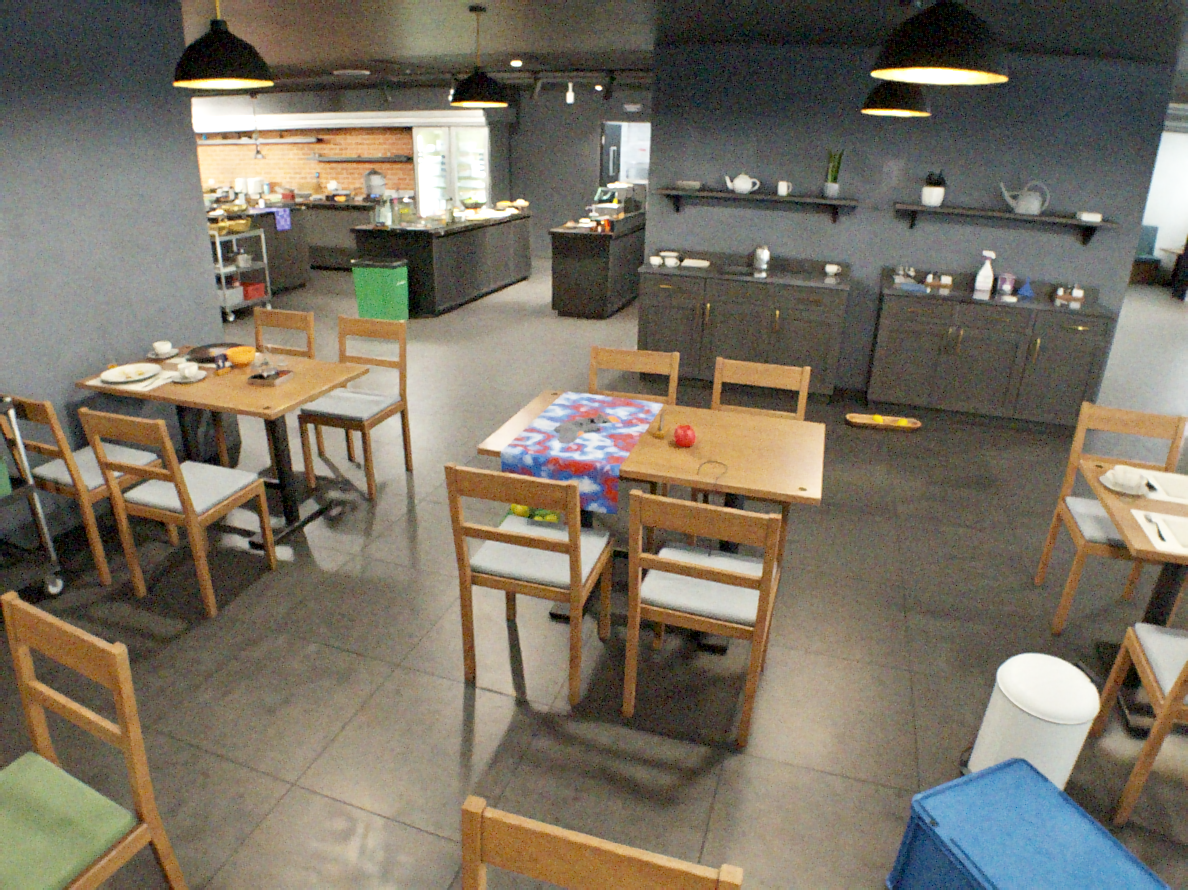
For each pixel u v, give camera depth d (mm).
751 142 5356
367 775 2176
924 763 2252
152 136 3575
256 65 2375
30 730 1602
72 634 1423
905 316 4977
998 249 5079
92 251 3369
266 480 3545
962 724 2410
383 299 7347
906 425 4922
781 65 5096
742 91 5244
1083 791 2124
